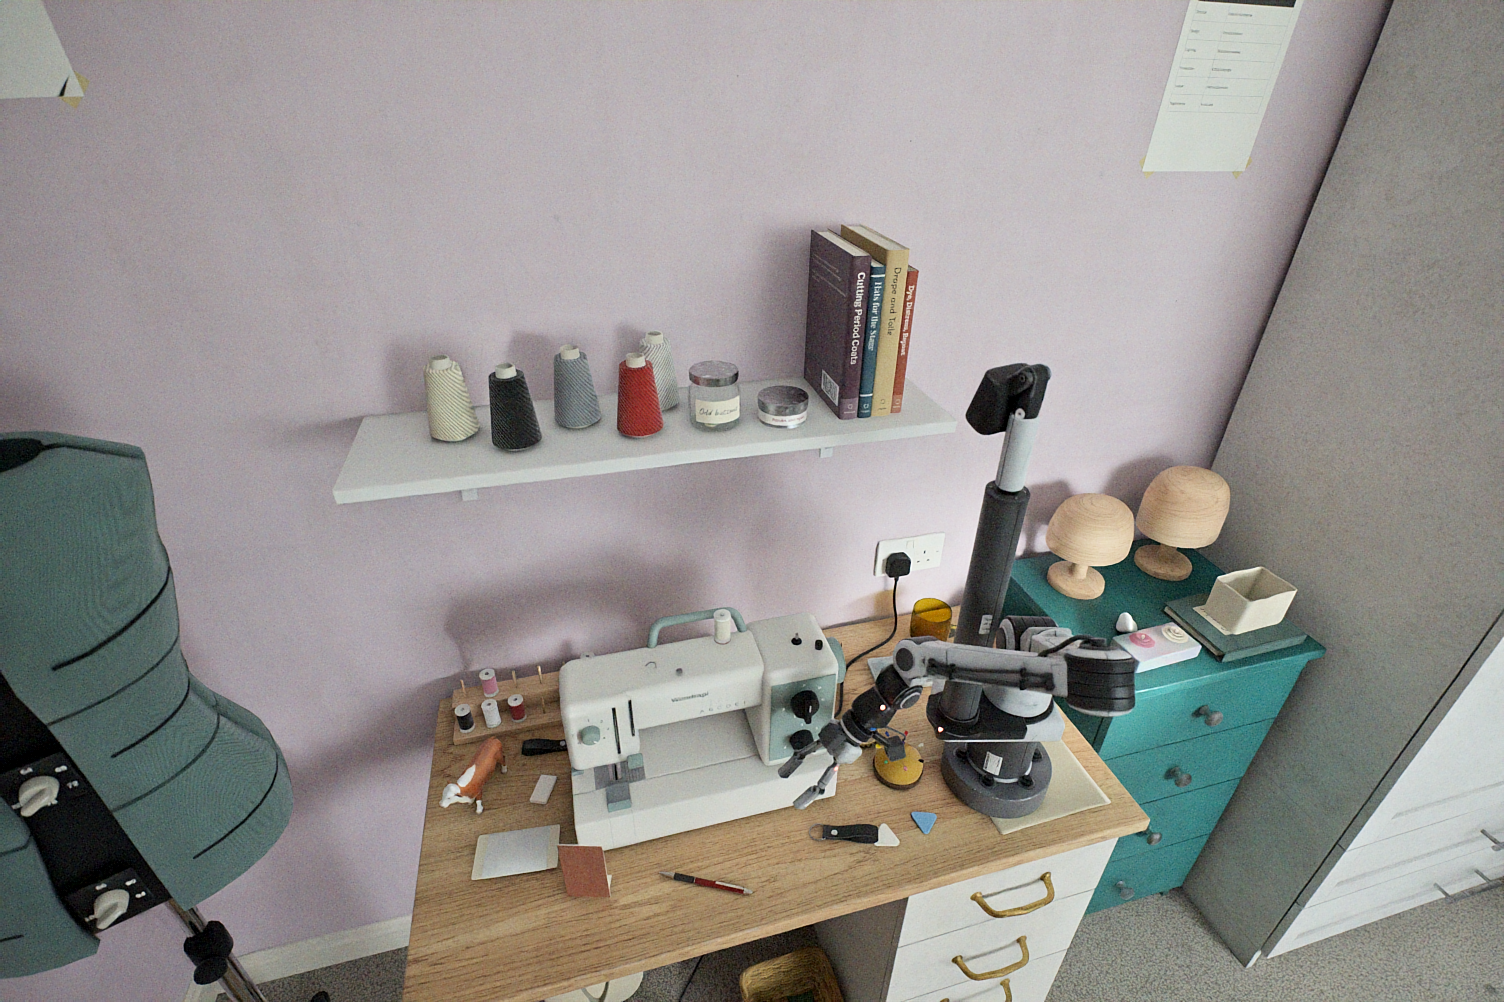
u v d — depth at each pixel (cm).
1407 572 122.6
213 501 105.9
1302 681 143.6
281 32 81.6
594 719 98.3
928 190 111.1
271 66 82.8
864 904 103.6
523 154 94.1
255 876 145.9
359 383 103.0
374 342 100.8
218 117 83.9
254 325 95.7
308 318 97.1
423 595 123.4
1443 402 114.4
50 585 65.0
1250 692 136.9
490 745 116.0
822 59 97.9
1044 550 159.7
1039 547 158.8
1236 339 143.4
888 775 117.7
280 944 158.0
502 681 131.2
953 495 144.3
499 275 100.7
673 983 161.8
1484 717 126.6
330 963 163.5
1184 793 151.0
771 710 105.3
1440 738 124.1
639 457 96.4
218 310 93.8
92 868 79.1
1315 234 130.1
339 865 150.6
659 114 95.9
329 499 110.4
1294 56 116.1
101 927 76.8
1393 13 114.1
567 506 122.1
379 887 157.3
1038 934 130.8
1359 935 173.3
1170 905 178.7
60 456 67.5
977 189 113.1
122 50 78.8
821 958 157.5
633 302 107.7
